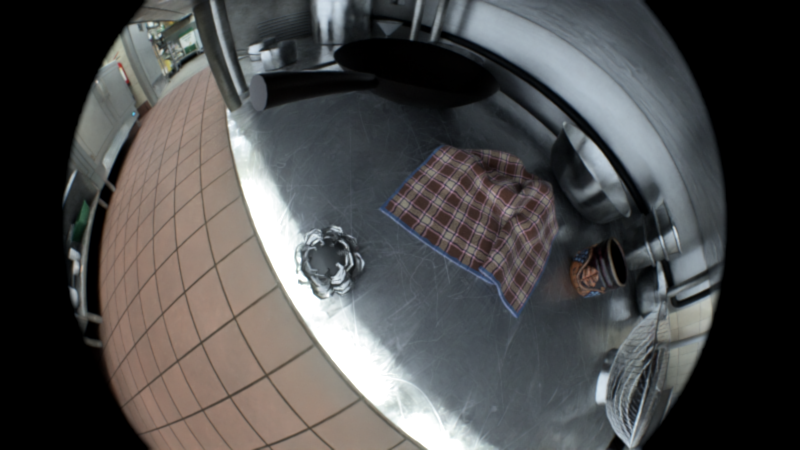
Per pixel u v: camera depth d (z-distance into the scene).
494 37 0.431
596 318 0.208
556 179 0.347
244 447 0.147
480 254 0.235
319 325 0.179
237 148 0.271
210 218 0.398
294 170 0.261
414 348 0.181
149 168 0.426
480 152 0.303
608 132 0.316
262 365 0.278
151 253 0.297
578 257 0.227
